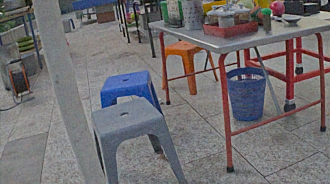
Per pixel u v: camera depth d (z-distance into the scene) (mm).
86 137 447
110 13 7487
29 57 3151
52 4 373
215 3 1480
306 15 1447
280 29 1017
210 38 1020
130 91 1348
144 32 3356
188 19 1229
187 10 1214
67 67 407
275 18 1261
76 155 454
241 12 1004
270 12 967
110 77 1535
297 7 1461
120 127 966
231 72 1551
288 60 1345
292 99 1417
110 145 946
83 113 442
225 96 1022
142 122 980
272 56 1824
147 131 986
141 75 1486
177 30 1283
